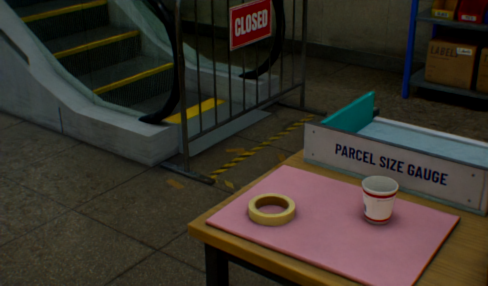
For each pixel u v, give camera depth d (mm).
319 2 5196
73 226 2924
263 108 4281
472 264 1209
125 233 2862
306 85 4710
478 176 1343
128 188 3258
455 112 4165
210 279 1419
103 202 3127
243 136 3853
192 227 1354
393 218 1347
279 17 3942
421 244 1254
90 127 3720
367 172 1519
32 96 4003
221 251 1372
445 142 1702
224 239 1303
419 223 1327
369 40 5031
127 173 3416
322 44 5320
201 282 2520
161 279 2542
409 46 4260
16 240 2822
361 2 4958
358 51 5114
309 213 1371
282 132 3898
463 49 4086
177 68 3270
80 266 2632
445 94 4485
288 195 1447
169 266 2623
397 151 1446
